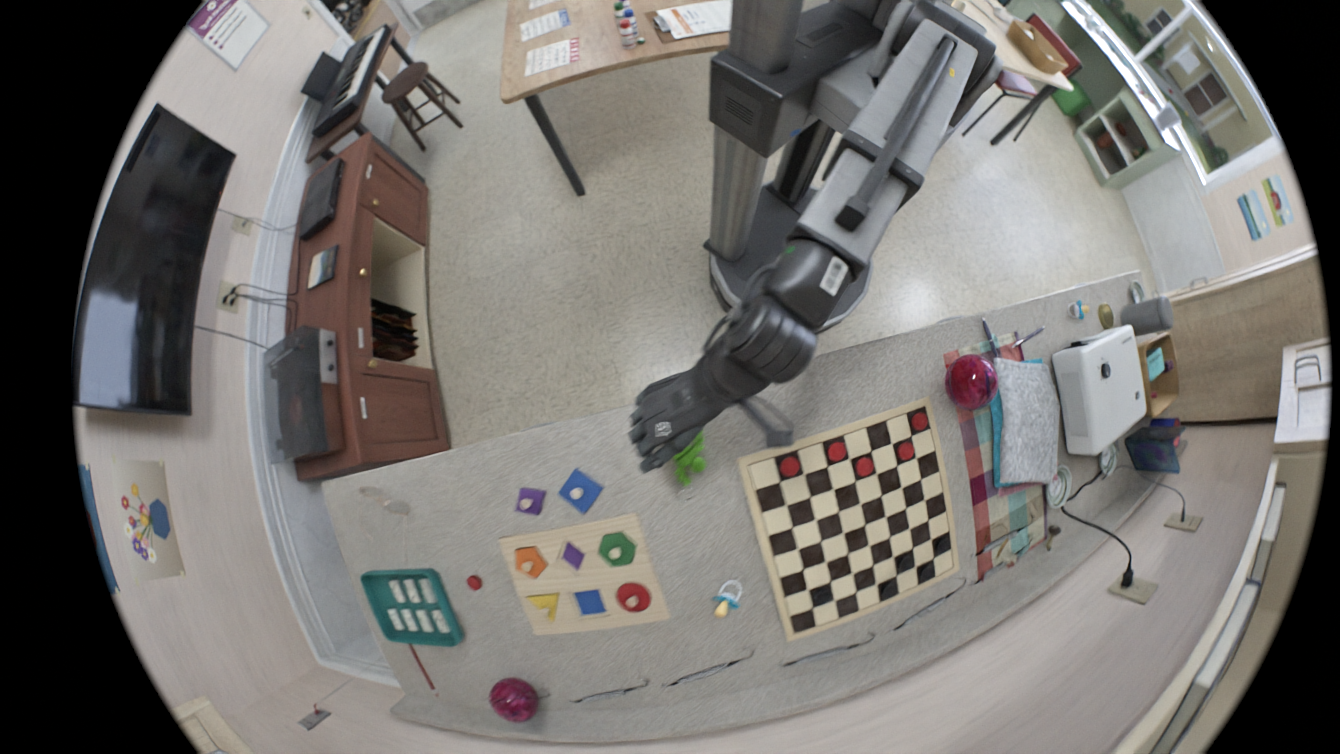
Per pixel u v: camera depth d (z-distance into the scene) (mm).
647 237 1563
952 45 280
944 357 612
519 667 562
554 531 576
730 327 357
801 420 604
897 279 1551
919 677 484
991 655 444
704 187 1584
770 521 584
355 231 986
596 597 573
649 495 594
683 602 578
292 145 828
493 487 593
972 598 572
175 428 337
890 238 1567
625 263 1553
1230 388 375
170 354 298
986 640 490
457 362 1518
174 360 315
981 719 318
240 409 658
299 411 781
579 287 1545
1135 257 1596
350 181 955
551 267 1553
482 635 567
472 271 1554
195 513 354
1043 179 1624
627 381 1512
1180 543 307
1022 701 302
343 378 890
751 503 587
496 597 575
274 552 645
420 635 559
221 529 450
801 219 325
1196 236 993
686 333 1528
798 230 333
